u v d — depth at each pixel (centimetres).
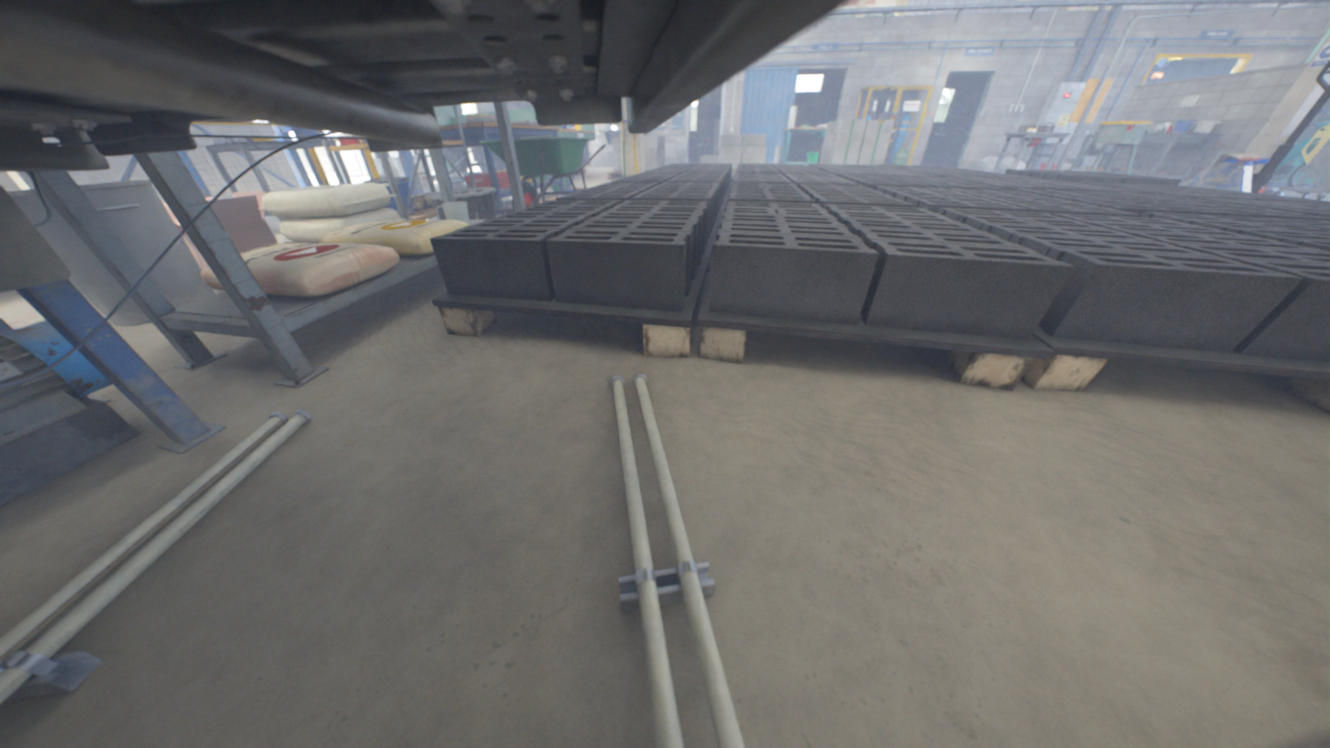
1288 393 77.9
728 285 90.6
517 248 97.9
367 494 62.2
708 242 161.1
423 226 138.5
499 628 44.1
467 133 298.5
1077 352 75.9
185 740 34.1
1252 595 42.4
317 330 123.1
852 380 88.9
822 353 100.5
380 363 102.0
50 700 36.3
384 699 37.7
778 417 78.0
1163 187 216.5
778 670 39.6
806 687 38.1
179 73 19.1
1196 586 43.9
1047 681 36.9
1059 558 48.5
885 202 147.1
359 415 81.6
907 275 78.4
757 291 89.6
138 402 66.0
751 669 39.8
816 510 57.8
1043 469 62.4
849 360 97.0
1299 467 59.3
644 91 41.3
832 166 369.2
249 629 43.3
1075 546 49.8
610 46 32.0
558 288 101.7
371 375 96.5
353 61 33.9
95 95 16.7
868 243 89.6
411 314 132.5
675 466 67.0
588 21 30.0
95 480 64.7
